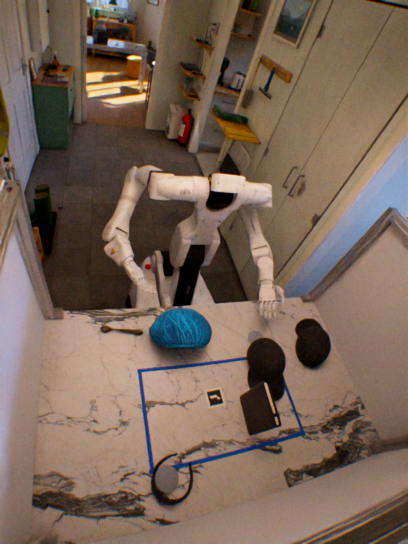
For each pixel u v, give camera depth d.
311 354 1.194
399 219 0.989
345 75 1.295
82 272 2.199
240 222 2.478
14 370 0.689
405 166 1.252
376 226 1.095
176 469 0.875
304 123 1.622
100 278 2.202
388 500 0.387
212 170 3.666
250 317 1.362
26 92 2.507
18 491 0.627
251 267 2.303
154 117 3.980
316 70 1.487
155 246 2.553
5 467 0.562
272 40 1.876
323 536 0.338
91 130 3.736
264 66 1.999
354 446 1.033
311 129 1.567
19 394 0.714
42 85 2.656
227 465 0.913
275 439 1.002
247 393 1.026
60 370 1.009
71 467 0.814
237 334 1.284
